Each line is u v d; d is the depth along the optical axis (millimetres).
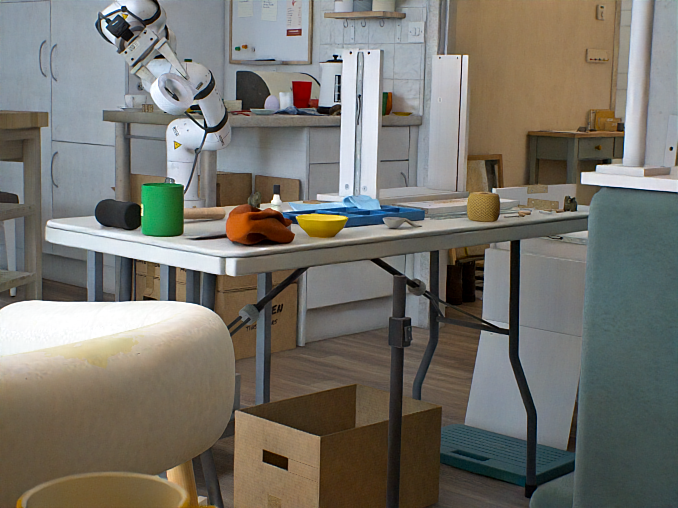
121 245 2334
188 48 5802
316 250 2275
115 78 5606
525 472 3205
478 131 6486
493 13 6461
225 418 1739
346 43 5397
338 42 5428
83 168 5841
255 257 2163
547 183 7023
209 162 4345
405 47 5165
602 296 2271
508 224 2713
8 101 6244
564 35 6972
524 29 6682
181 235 2329
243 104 5099
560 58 6970
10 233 5664
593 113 7202
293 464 2796
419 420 2960
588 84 7217
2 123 3885
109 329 1855
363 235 2402
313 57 5554
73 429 1457
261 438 2871
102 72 5670
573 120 7144
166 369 1591
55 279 6196
